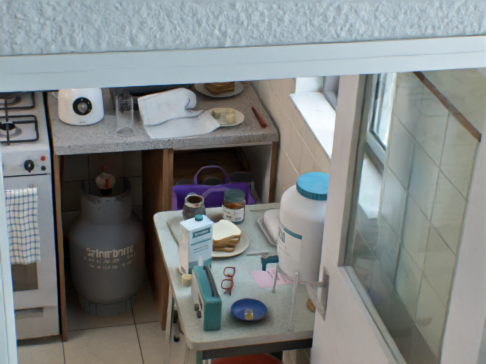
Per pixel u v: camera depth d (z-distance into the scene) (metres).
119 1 1.198
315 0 1.255
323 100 3.429
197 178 4.017
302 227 2.738
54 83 1.226
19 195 3.500
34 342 3.964
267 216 3.344
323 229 2.730
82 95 3.598
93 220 3.930
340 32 1.286
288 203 2.765
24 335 3.895
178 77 1.259
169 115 3.684
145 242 4.406
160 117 3.686
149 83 1.254
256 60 1.272
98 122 3.691
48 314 3.872
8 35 1.188
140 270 4.090
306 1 1.253
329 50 1.289
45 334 3.916
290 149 3.590
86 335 4.014
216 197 3.665
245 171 4.063
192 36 1.241
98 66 1.227
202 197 3.350
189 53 1.246
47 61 1.209
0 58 1.195
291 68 1.290
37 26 1.190
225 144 3.686
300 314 2.961
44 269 3.753
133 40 1.226
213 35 1.247
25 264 3.627
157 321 4.114
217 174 4.032
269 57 1.274
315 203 2.732
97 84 1.239
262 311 2.946
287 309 2.980
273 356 3.253
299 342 2.980
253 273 3.136
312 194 2.728
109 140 3.568
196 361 3.518
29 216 3.556
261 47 1.265
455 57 1.338
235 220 3.370
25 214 3.542
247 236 3.289
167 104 3.696
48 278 3.777
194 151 4.250
